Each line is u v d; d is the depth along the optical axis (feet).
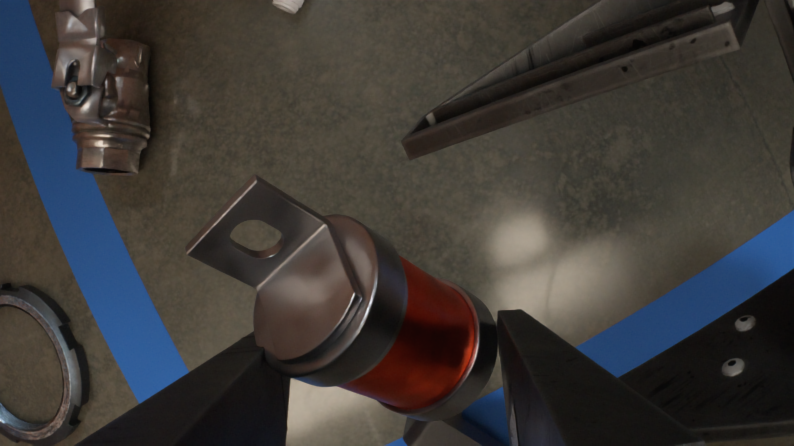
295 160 1.033
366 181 1.026
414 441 0.913
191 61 1.038
